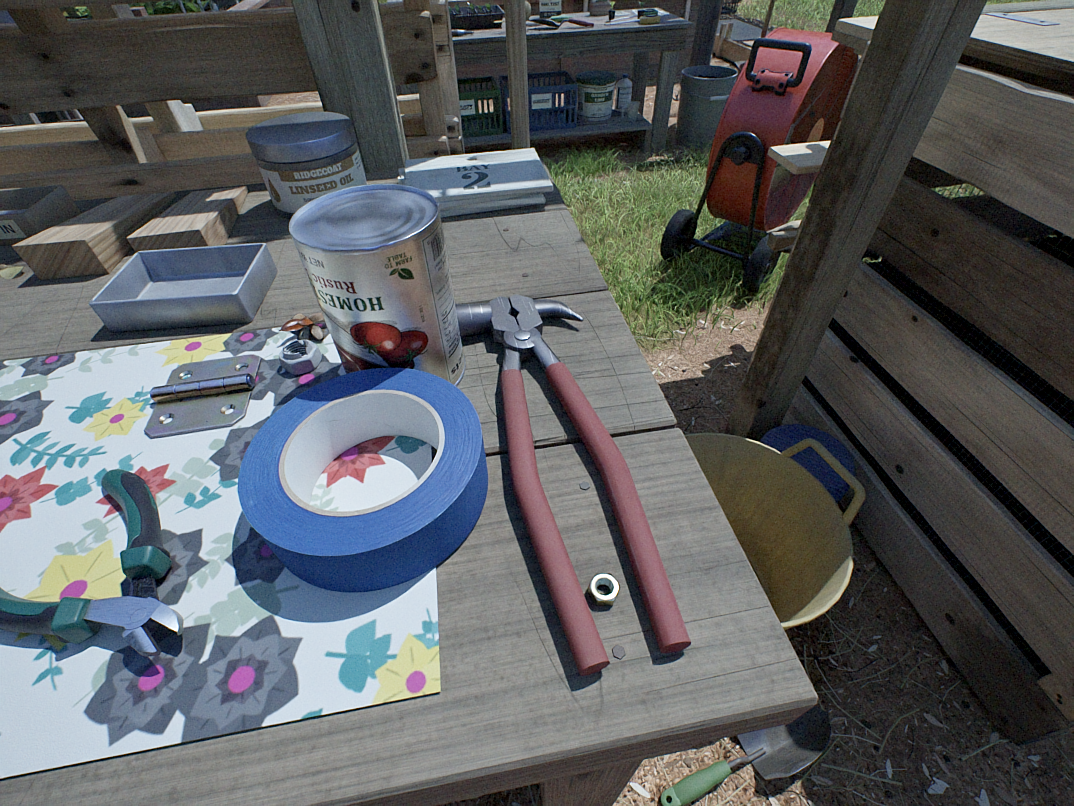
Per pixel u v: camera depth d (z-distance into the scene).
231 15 0.745
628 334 0.371
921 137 0.880
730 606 0.228
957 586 0.935
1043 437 0.754
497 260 0.452
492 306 0.372
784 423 1.402
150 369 0.356
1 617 0.218
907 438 0.999
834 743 0.898
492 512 0.267
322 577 0.226
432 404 0.271
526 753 0.191
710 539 0.252
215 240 0.467
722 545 0.250
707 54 2.967
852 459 1.096
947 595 0.959
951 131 0.826
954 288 0.859
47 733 0.199
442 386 0.281
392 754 0.192
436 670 0.211
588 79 2.801
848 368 1.130
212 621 0.229
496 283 0.425
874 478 1.106
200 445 0.304
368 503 0.271
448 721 0.200
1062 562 0.854
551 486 0.278
